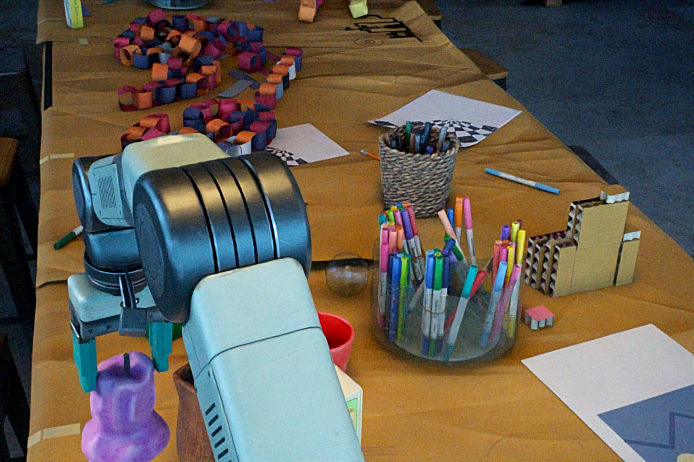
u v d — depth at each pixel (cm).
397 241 161.7
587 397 155.6
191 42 278.5
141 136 230.2
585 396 155.8
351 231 200.4
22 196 311.1
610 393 156.8
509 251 161.6
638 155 463.3
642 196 424.8
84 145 235.4
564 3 690.2
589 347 167.6
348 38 315.8
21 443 237.1
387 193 208.0
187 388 126.4
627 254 182.9
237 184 61.0
